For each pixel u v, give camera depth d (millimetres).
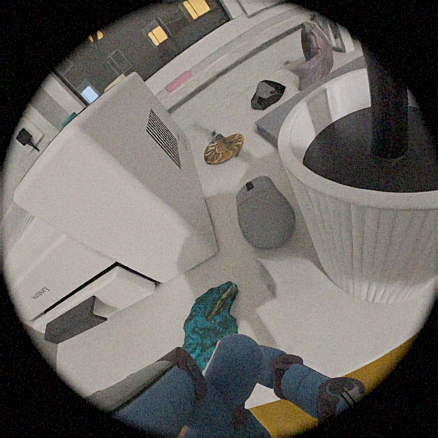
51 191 137
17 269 222
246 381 66
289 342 160
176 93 476
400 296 115
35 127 446
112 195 154
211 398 59
